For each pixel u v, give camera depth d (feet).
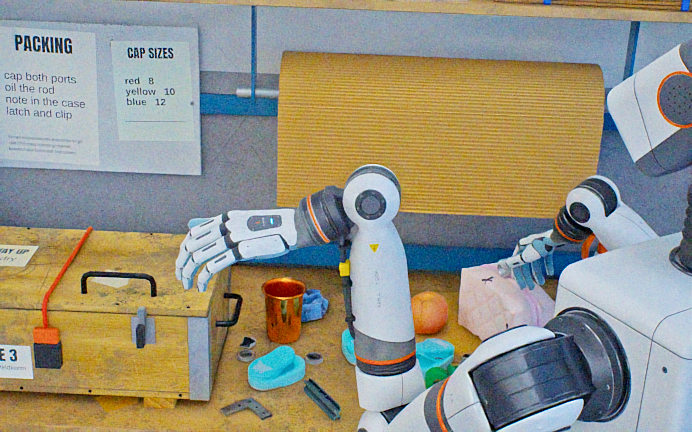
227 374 5.819
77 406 5.479
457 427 3.434
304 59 5.954
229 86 6.669
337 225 3.961
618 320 3.269
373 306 4.043
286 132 5.954
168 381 5.421
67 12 6.515
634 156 3.286
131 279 5.538
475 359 3.268
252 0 5.522
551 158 5.965
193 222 4.203
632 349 3.237
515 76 5.892
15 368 5.418
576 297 3.420
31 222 7.086
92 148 6.778
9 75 6.603
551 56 6.528
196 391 5.435
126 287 5.451
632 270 3.434
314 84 5.877
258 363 5.734
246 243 3.982
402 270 4.048
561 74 5.905
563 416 3.155
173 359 5.368
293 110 5.902
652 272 3.423
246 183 6.926
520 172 6.004
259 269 7.056
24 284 5.443
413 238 7.043
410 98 5.868
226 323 5.600
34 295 5.335
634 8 5.523
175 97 6.626
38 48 6.529
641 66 6.534
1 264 5.643
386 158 5.997
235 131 6.786
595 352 3.271
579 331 3.320
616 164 6.792
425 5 5.503
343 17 6.473
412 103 5.873
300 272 7.035
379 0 5.502
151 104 6.649
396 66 5.924
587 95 5.853
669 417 3.152
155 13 6.500
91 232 6.076
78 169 6.840
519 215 6.109
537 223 6.972
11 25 6.479
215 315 5.584
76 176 6.944
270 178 6.906
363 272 4.017
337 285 6.875
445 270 6.976
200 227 4.141
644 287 3.323
